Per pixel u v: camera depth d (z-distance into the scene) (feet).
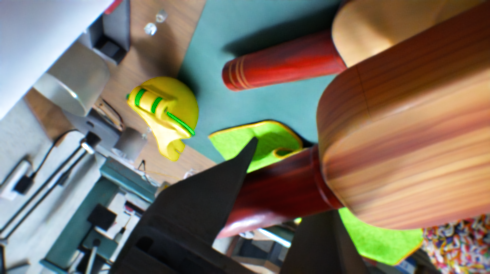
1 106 0.500
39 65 0.539
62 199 3.914
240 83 0.796
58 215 4.214
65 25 0.553
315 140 1.028
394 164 0.342
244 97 1.014
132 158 1.773
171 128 1.136
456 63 0.273
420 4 0.425
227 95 1.051
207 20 0.802
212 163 1.670
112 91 1.499
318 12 0.634
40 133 2.168
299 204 0.427
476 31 0.280
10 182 2.034
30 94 1.607
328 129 0.349
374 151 0.332
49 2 0.519
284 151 1.057
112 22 0.979
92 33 0.993
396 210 0.401
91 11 0.598
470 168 0.332
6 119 1.642
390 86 0.308
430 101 0.280
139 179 3.728
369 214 0.414
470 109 0.280
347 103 0.336
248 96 0.999
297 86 0.853
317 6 0.623
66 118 2.295
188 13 0.822
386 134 0.314
